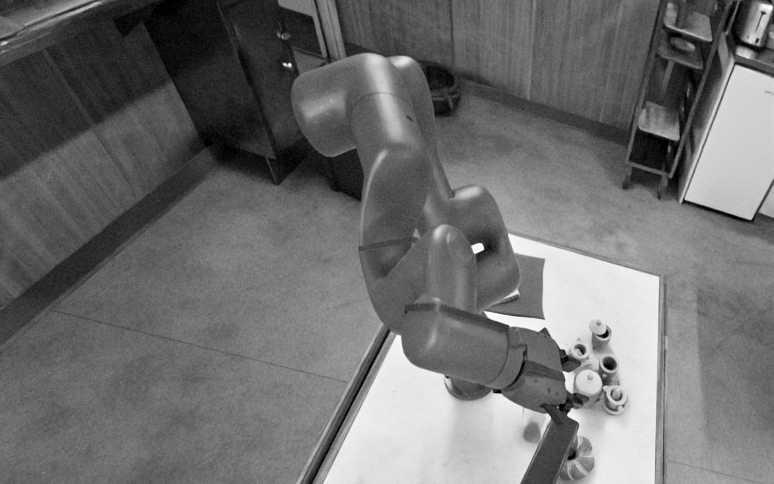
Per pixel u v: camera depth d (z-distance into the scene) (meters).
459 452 0.912
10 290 1.529
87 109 1.653
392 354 1.007
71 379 1.532
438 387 0.987
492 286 0.796
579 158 3.128
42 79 1.506
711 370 2.253
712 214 3.111
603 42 2.910
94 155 1.706
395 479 0.852
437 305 0.424
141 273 1.826
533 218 2.624
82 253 1.729
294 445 1.577
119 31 1.708
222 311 1.812
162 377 1.607
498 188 2.712
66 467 1.383
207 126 2.093
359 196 2.344
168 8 1.736
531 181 2.834
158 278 1.830
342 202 2.332
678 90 3.064
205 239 1.996
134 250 1.880
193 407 1.572
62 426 1.444
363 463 0.856
